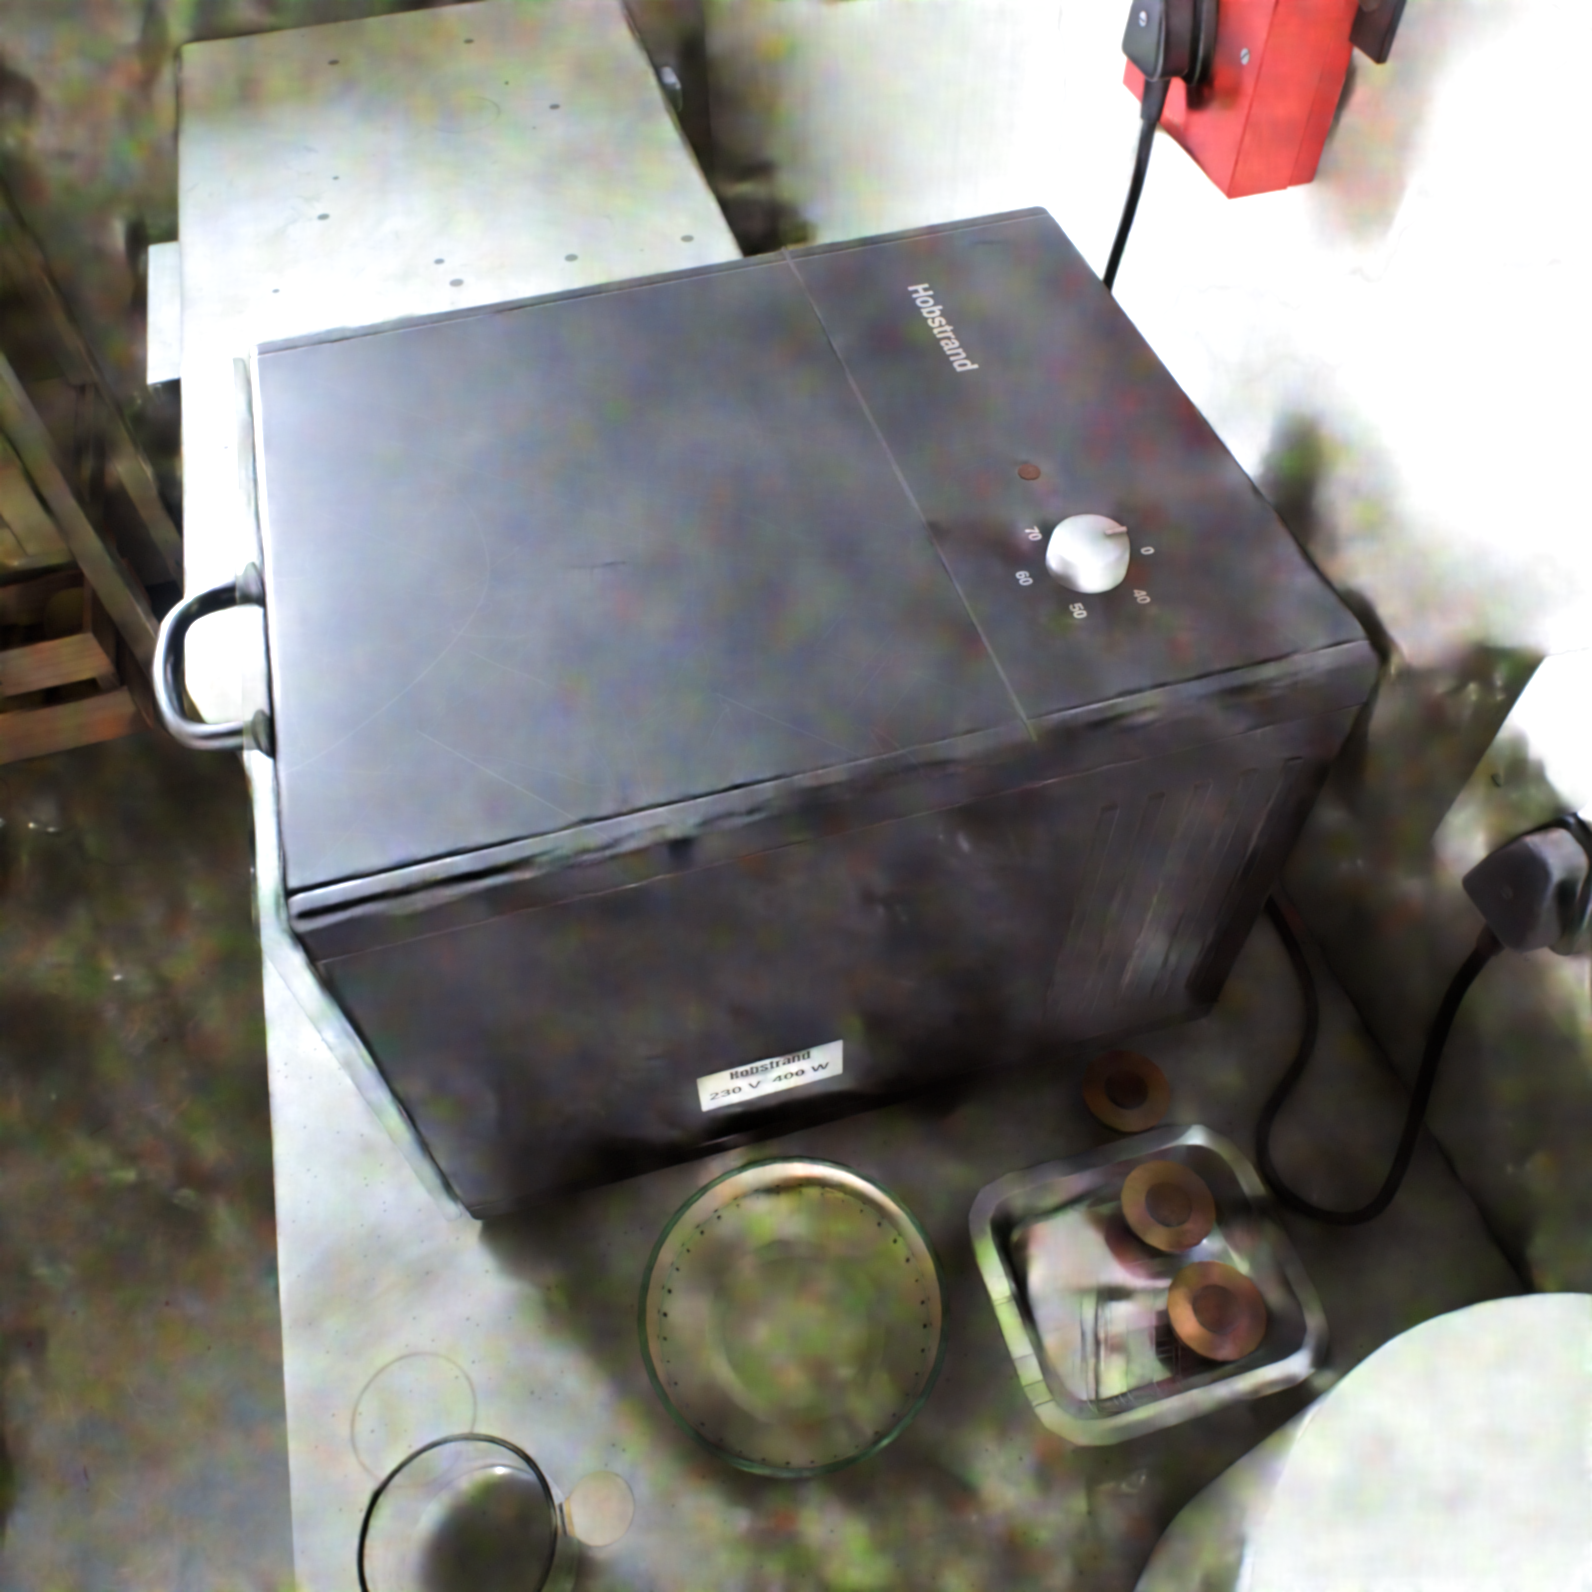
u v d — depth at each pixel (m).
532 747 0.483
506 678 0.503
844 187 1.359
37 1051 1.743
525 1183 0.650
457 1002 0.504
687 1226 0.639
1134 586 0.525
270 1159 1.648
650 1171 0.681
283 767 0.480
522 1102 0.583
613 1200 0.688
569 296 0.652
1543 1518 0.398
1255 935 0.774
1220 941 0.655
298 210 1.363
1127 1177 0.663
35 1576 1.383
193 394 1.183
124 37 1.634
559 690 0.499
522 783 0.473
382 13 1.692
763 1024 0.589
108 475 2.086
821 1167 0.646
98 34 1.624
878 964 0.575
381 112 1.482
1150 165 0.766
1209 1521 0.484
